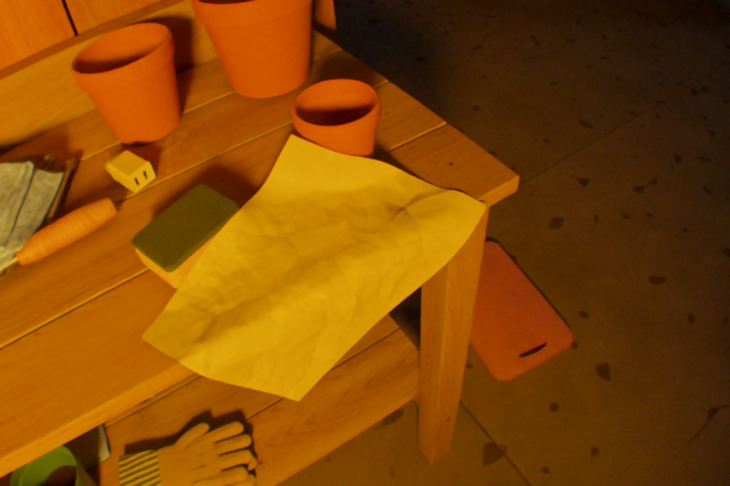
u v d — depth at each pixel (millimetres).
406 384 956
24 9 627
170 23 698
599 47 2315
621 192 1646
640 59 2227
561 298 1391
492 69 2220
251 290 457
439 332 719
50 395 398
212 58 770
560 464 1088
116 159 570
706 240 1474
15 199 514
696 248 1458
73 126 681
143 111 589
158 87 583
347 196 528
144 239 468
